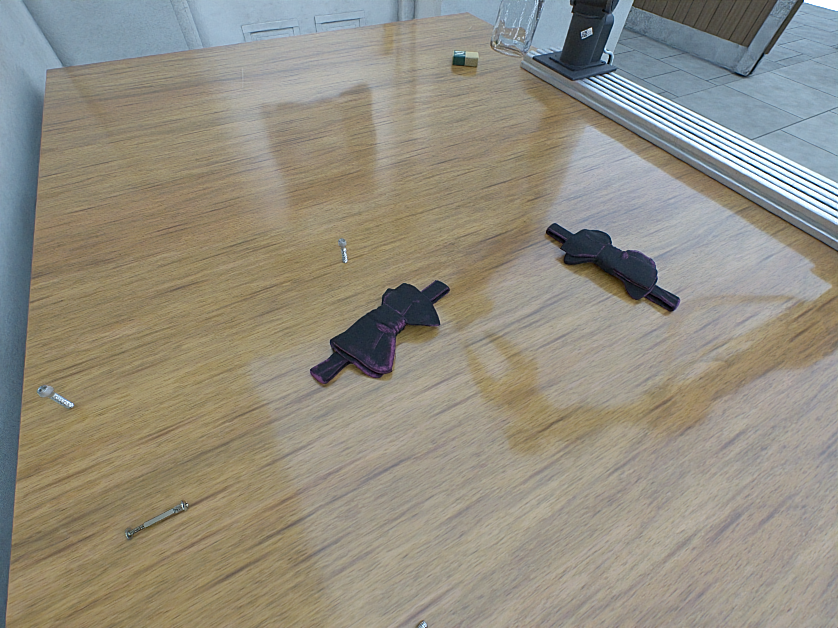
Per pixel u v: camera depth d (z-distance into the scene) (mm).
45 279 446
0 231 490
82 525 295
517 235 521
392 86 800
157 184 565
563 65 803
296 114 711
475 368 392
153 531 294
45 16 996
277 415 354
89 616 262
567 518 309
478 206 558
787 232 545
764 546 302
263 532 296
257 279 457
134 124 670
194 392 365
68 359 383
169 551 287
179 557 285
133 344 396
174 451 331
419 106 748
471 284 463
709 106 2576
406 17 1622
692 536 304
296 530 298
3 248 482
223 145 637
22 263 508
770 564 294
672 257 505
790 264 504
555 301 451
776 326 439
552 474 330
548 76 830
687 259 503
